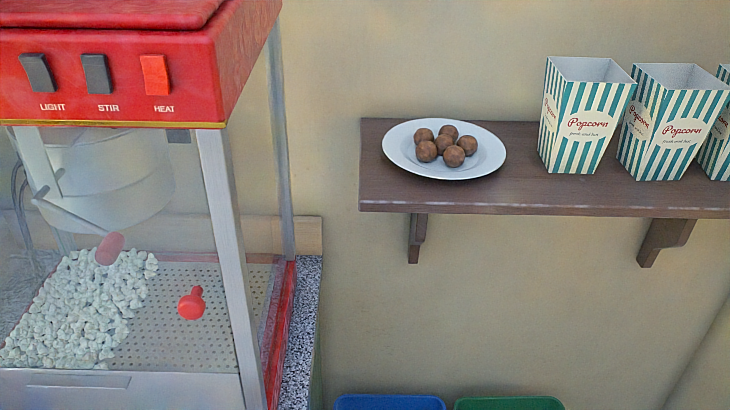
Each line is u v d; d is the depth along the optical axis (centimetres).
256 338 61.9
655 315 123.8
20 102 41.9
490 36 85.7
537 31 85.2
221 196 48.2
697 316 124.0
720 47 86.5
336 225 108.4
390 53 87.4
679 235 97.4
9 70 40.4
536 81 90.2
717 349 123.1
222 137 44.9
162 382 64.6
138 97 41.7
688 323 125.4
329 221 107.8
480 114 93.8
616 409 145.7
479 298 120.5
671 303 121.4
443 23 84.5
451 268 115.2
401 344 129.8
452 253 112.7
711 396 124.7
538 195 74.8
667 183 78.2
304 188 103.1
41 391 65.9
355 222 107.9
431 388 140.1
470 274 116.2
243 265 54.1
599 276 116.5
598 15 83.7
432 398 128.5
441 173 76.2
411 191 74.8
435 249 112.0
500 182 77.3
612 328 126.4
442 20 84.3
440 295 119.9
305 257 109.8
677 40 85.9
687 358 133.0
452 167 79.2
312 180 102.0
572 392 141.1
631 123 78.4
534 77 89.8
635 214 73.8
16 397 66.7
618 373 136.4
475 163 80.5
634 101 77.0
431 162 80.5
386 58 87.9
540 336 128.0
